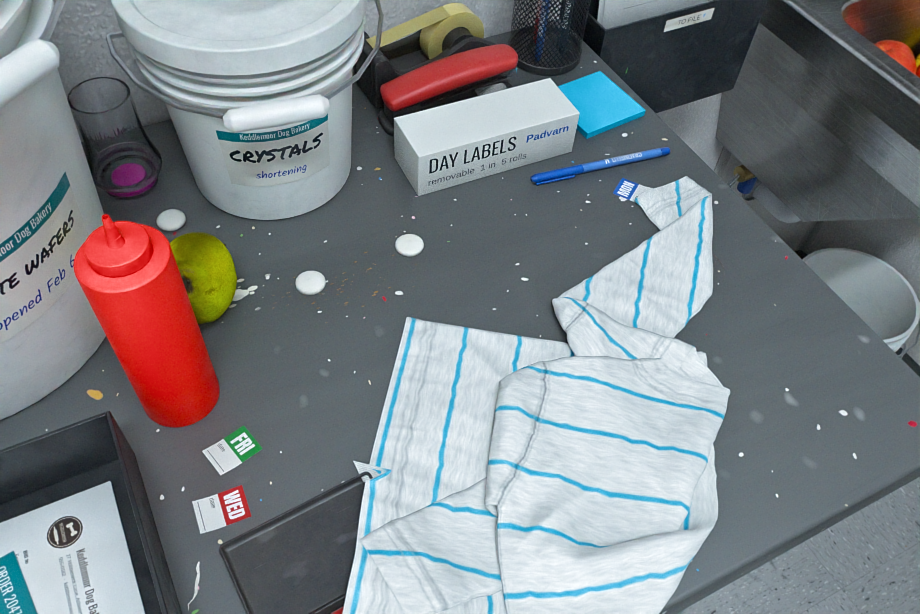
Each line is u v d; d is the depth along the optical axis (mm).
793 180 1163
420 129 719
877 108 956
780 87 1083
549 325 650
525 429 571
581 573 507
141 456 562
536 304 663
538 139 747
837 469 582
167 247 474
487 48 782
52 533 518
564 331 647
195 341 529
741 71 1146
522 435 568
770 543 544
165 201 715
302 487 553
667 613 530
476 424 588
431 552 512
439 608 487
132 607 492
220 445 570
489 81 791
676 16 915
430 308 655
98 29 709
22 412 579
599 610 502
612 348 630
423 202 730
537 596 510
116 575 504
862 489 573
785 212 1424
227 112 558
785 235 1719
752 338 652
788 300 679
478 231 711
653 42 929
